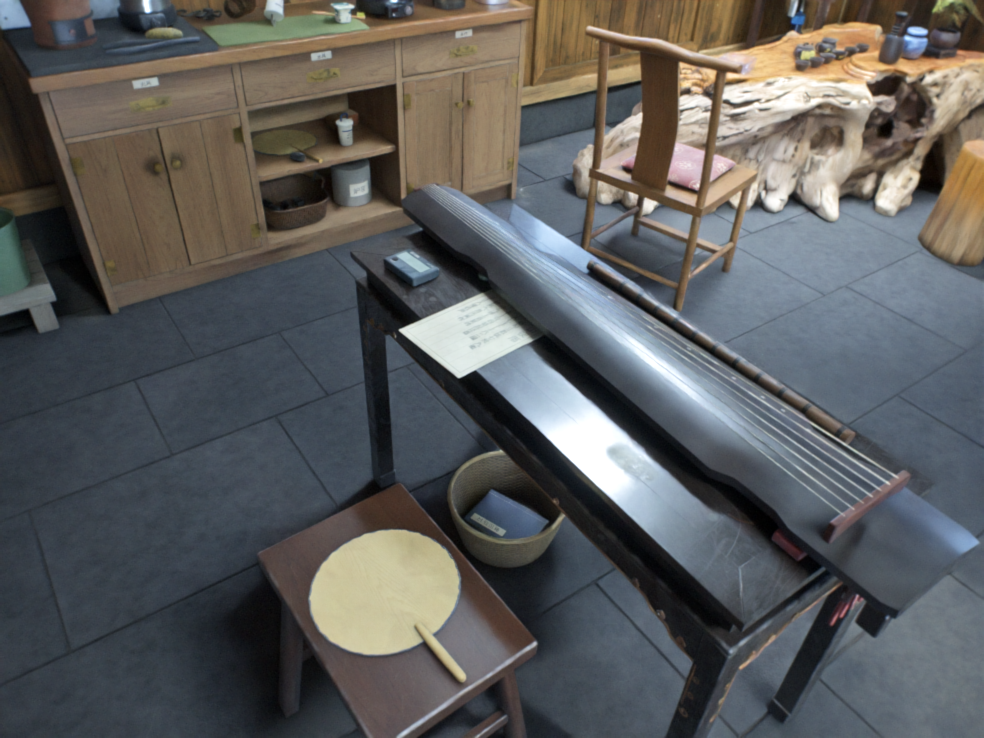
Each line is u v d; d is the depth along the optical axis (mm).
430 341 1322
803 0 3979
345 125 2752
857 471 1031
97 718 1466
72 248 2779
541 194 3335
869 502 960
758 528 1019
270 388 2249
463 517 1868
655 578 1032
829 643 1319
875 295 2767
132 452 2025
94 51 2155
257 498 1914
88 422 2110
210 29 2419
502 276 1412
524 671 1571
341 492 1939
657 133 2413
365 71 2577
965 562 1829
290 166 2652
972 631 1679
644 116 2411
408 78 2685
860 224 3208
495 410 1286
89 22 2182
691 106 3022
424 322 1366
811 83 3059
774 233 3120
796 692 1434
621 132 3139
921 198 3430
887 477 1043
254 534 1825
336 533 1287
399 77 2662
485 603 1189
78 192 2255
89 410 2148
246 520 1858
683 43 4009
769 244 3045
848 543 940
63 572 1723
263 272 2756
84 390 2215
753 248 3014
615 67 3816
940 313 2687
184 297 2613
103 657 1565
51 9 2084
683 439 1091
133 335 2431
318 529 1293
